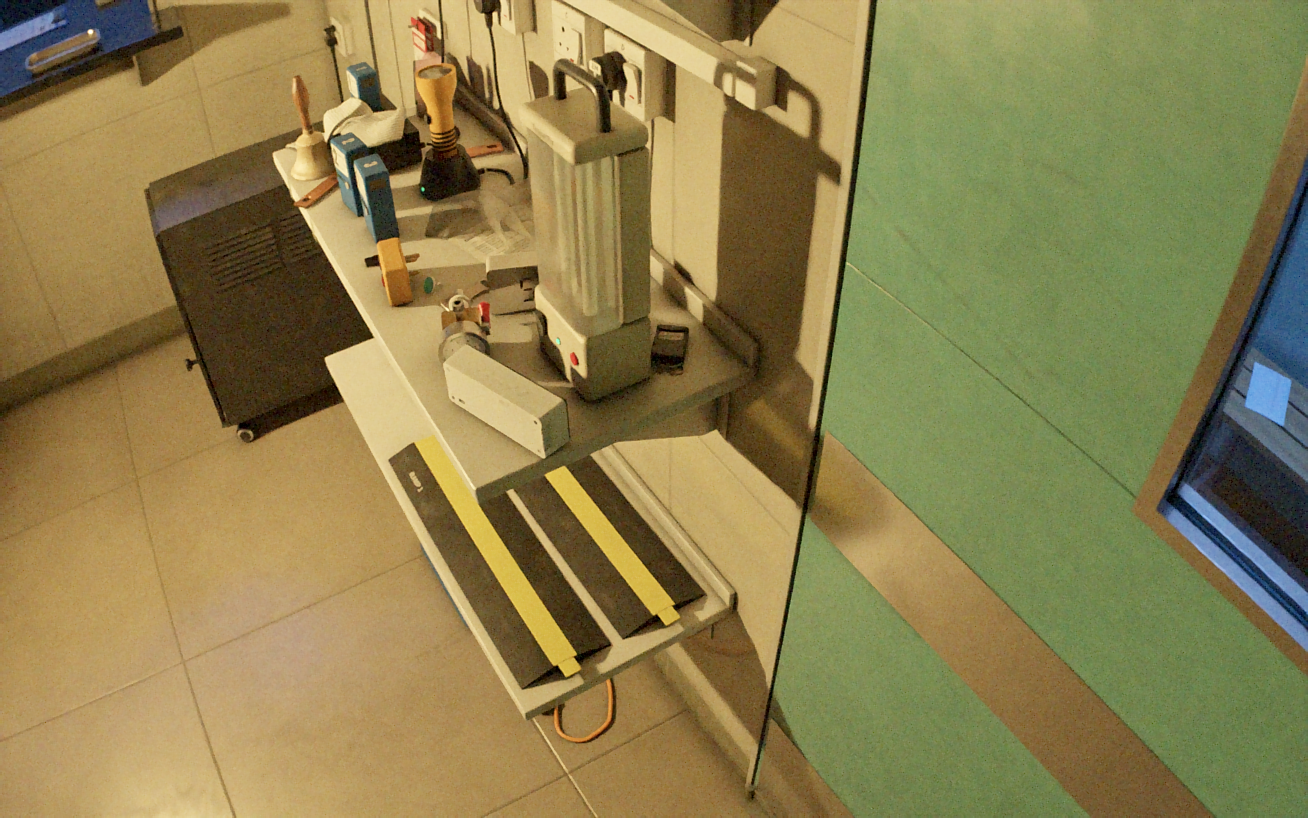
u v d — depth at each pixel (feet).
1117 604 2.205
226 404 6.876
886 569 3.132
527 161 4.479
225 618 6.026
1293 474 5.007
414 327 3.566
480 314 3.418
